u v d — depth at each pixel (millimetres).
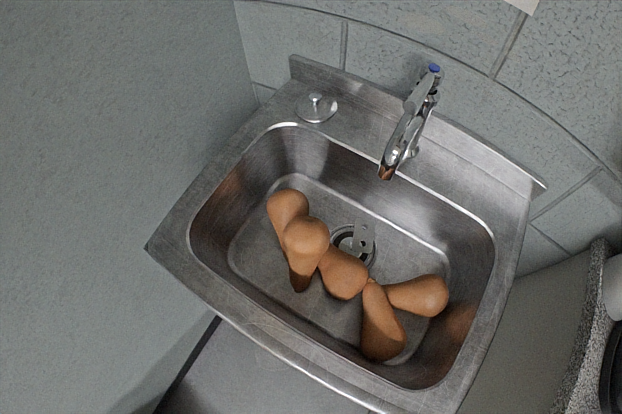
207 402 944
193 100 421
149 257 511
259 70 487
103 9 183
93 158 292
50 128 206
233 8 363
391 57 320
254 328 287
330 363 272
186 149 472
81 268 340
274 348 277
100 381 461
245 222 467
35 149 196
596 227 286
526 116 262
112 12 197
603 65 136
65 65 184
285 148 446
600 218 270
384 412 246
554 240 382
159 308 624
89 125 262
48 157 220
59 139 226
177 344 809
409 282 387
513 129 291
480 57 243
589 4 101
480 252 355
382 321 347
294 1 309
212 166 370
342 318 406
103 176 323
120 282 450
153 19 256
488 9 188
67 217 284
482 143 330
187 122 438
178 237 330
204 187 358
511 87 247
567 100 202
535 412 249
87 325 386
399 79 345
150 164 407
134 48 261
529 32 177
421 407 246
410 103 215
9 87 126
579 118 205
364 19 288
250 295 328
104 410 497
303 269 379
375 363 356
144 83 311
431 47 273
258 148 404
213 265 361
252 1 338
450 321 342
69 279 319
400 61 318
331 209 478
